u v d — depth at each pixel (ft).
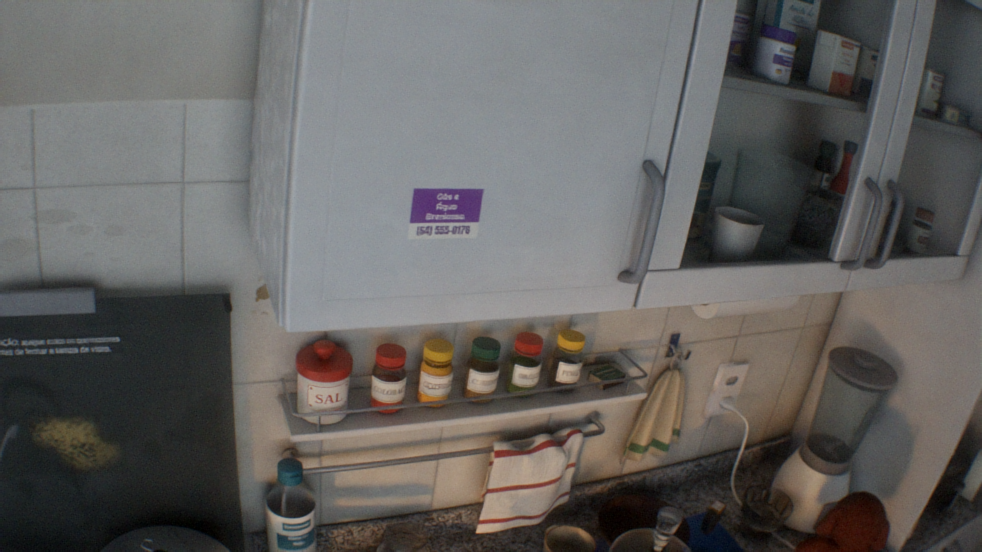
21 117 2.434
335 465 3.577
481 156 2.278
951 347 4.033
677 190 2.653
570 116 2.343
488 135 2.258
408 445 3.892
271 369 3.373
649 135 2.502
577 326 4.011
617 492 4.683
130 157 2.708
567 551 4.170
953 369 4.013
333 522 3.918
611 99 2.377
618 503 4.480
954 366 4.007
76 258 2.768
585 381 3.984
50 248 2.699
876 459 4.585
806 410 5.237
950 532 4.633
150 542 2.927
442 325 3.656
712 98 2.545
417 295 2.395
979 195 3.646
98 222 2.753
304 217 2.133
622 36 2.293
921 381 4.255
